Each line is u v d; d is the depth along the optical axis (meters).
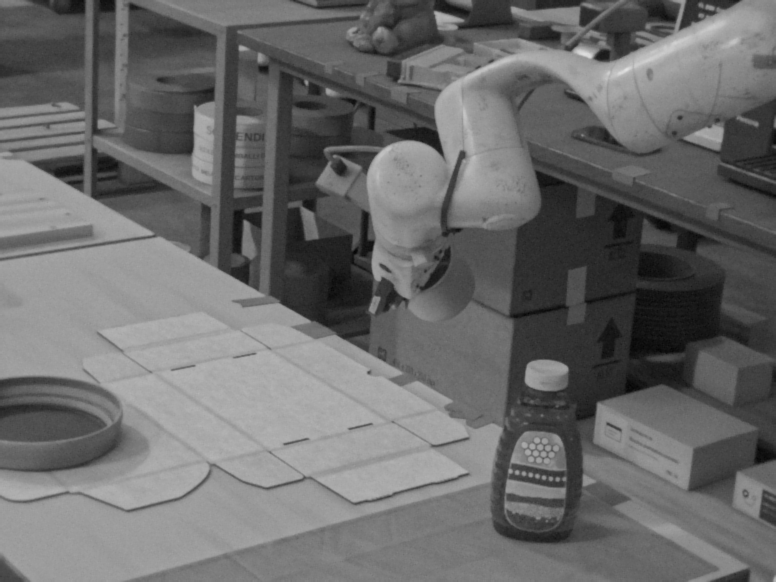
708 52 1.538
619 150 3.127
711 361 4.032
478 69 1.672
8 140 5.811
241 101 4.248
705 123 1.575
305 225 4.867
